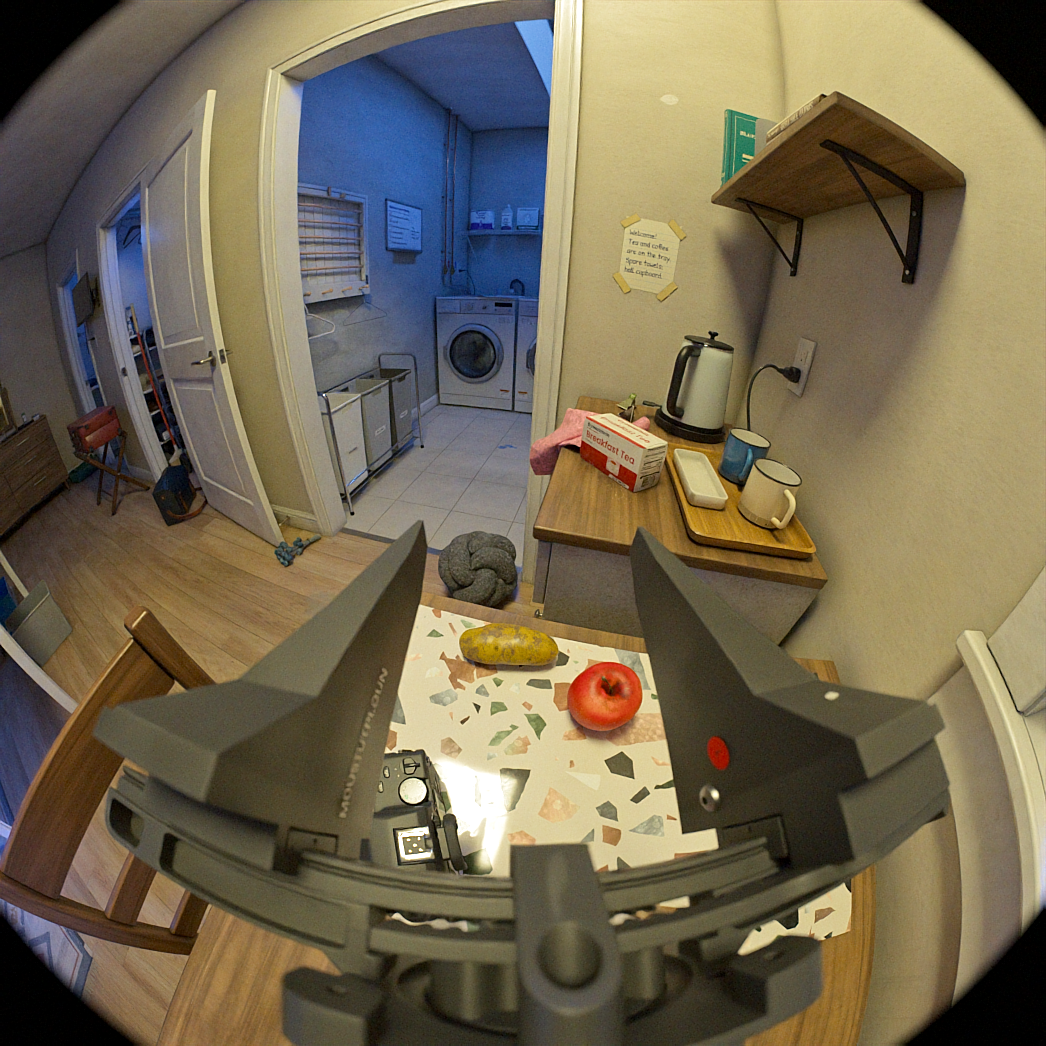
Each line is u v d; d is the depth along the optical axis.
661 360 0.874
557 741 0.290
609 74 0.438
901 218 0.199
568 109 0.523
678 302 0.774
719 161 0.523
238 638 1.106
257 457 1.475
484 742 0.286
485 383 2.973
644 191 0.628
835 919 0.102
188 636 1.058
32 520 1.425
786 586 0.427
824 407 0.474
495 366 2.819
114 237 0.910
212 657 1.014
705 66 0.352
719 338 0.795
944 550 0.209
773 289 0.650
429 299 2.579
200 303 0.859
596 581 0.505
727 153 0.449
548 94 1.498
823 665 0.339
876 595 0.311
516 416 3.003
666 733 0.077
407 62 1.001
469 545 1.264
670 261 0.718
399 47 0.830
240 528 1.636
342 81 0.845
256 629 1.155
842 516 0.410
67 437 1.900
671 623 0.077
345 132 1.096
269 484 1.561
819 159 0.217
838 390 0.431
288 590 1.336
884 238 0.248
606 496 0.538
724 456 0.591
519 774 0.263
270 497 1.617
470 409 3.110
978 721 0.106
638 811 0.233
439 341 2.835
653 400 0.944
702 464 0.624
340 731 0.053
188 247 0.743
